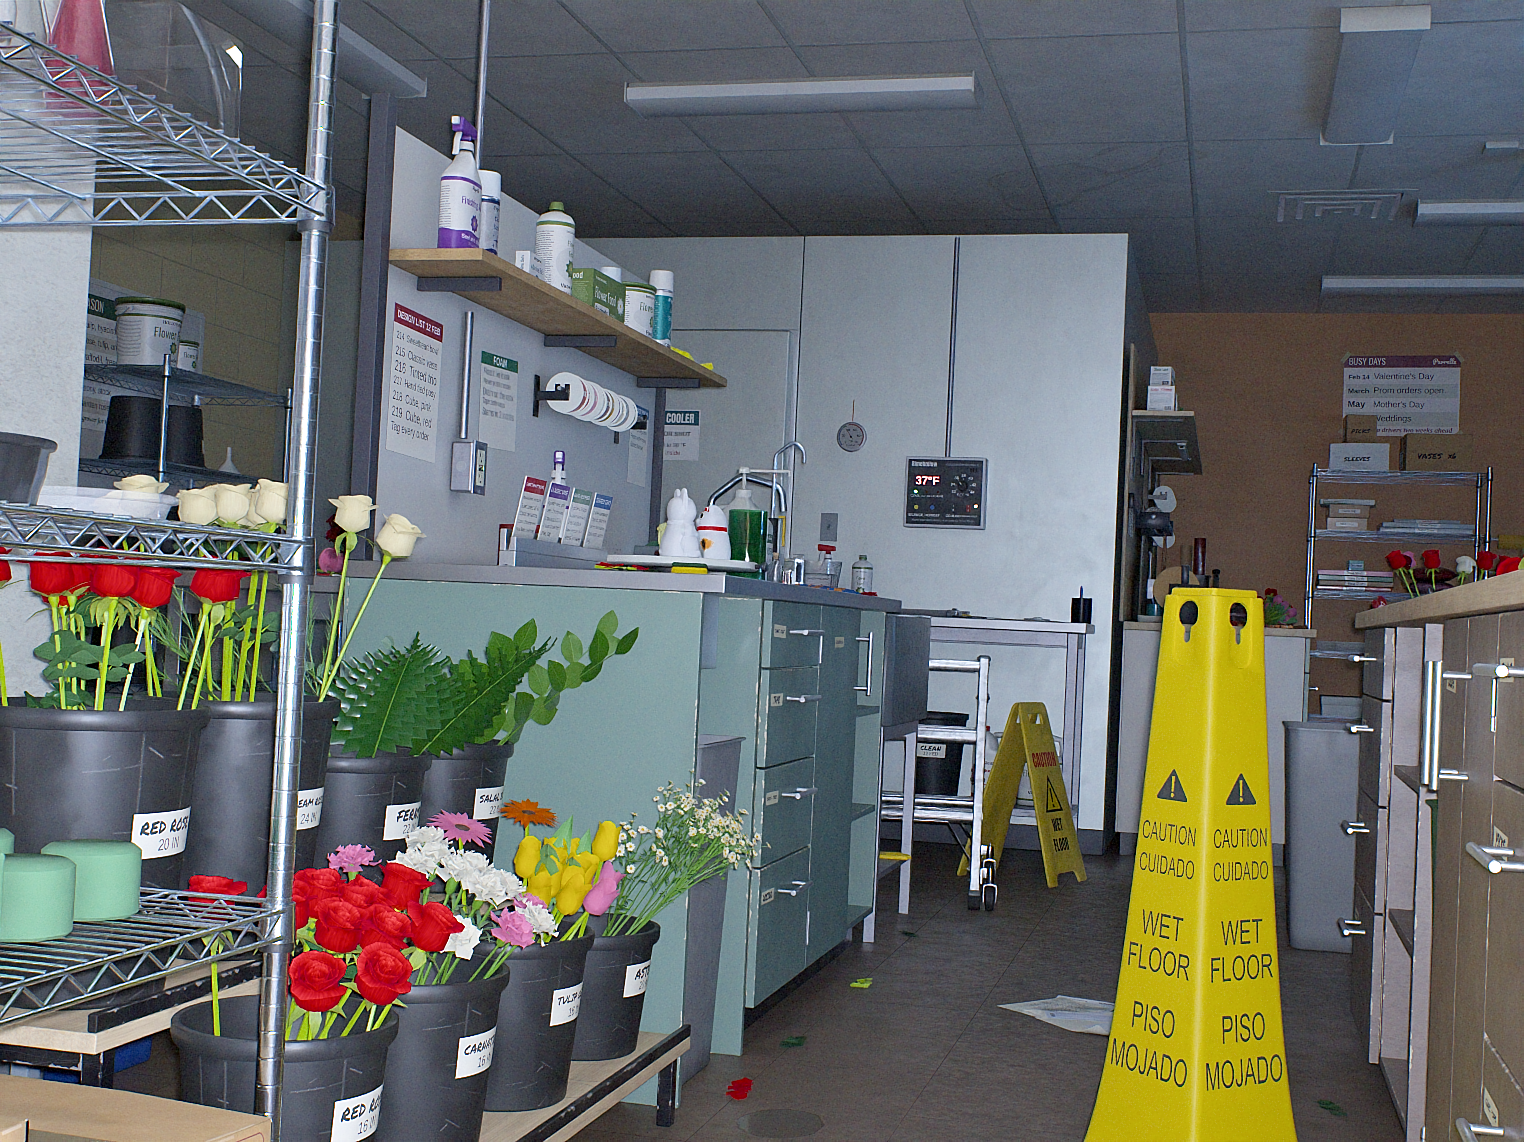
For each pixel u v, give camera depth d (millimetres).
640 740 3138
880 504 7322
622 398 4428
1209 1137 2488
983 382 7235
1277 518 9966
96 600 2063
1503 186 7103
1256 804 2584
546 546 3420
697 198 7940
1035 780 6152
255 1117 1649
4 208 2443
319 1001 1836
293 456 1726
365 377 3298
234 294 7664
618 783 3145
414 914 2002
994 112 6425
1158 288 9464
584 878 2546
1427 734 2196
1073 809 6797
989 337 7236
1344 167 6934
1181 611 7106
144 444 6530
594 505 3654
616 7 5508
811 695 3784
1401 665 3283
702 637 3131
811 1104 3165
